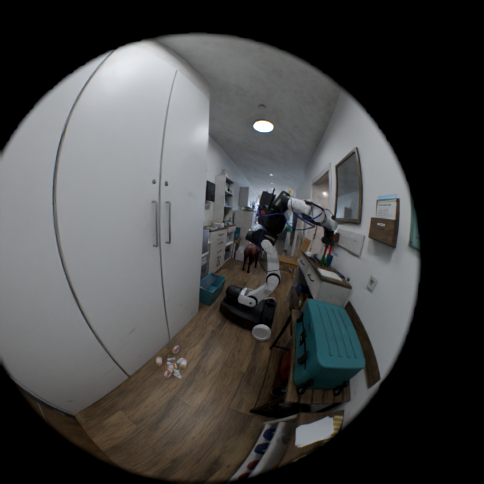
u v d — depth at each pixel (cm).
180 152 65.6
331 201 98.2
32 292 19.0
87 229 37.3
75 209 31.0
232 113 103.7
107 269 48.6
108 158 34.4
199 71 34.2
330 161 78.8
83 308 39.5
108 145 31.5
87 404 27.6
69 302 33.6
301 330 51.6
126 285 59.2
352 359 15.3
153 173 55.9
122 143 35.9
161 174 60.4
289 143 137.3
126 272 58.0
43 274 23.5
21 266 14.9
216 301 170.3
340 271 73.8
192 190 87.0
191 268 111.8
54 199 23.4
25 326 13.2
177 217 81.3
